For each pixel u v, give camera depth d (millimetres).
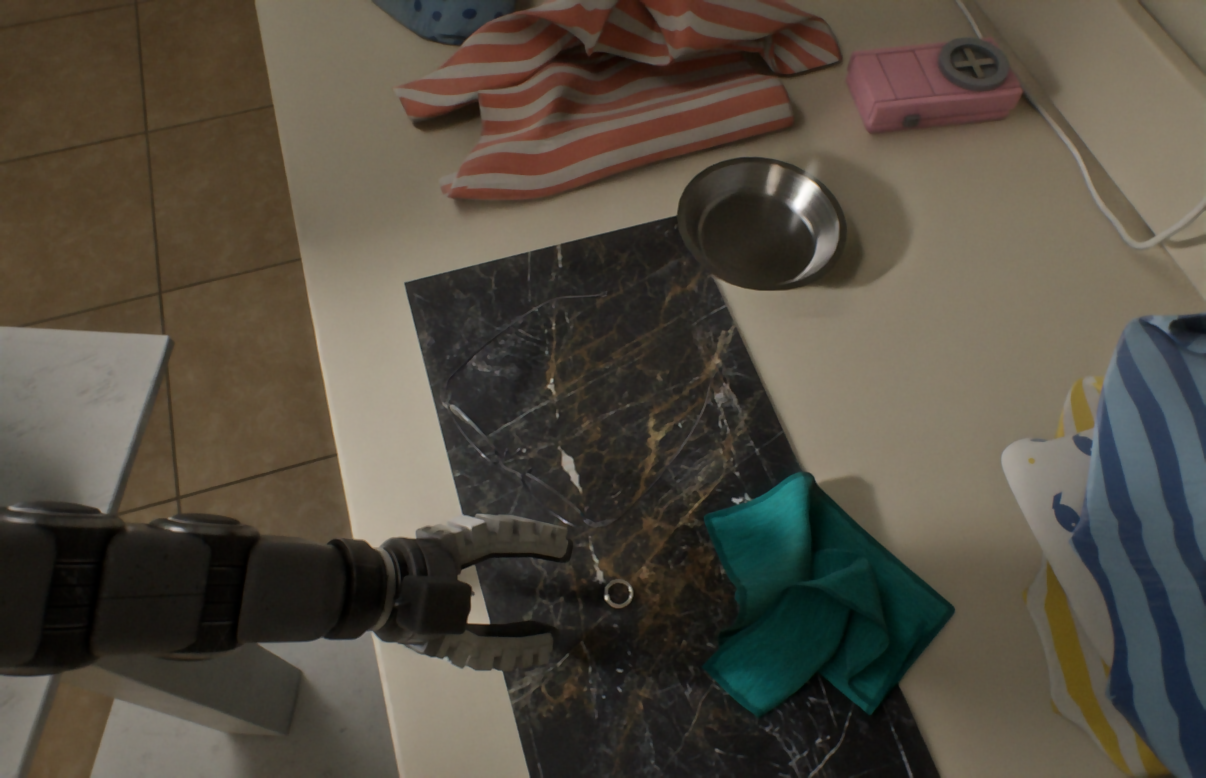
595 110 675
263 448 1542
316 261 621
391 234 634
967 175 674
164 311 1676
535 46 672
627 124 647
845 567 502
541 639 457
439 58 724
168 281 1710
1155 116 619
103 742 1290
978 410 574
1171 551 450
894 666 488
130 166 1852
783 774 463
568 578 512
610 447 553
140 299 1688
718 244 631
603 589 509
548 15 631
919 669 493
